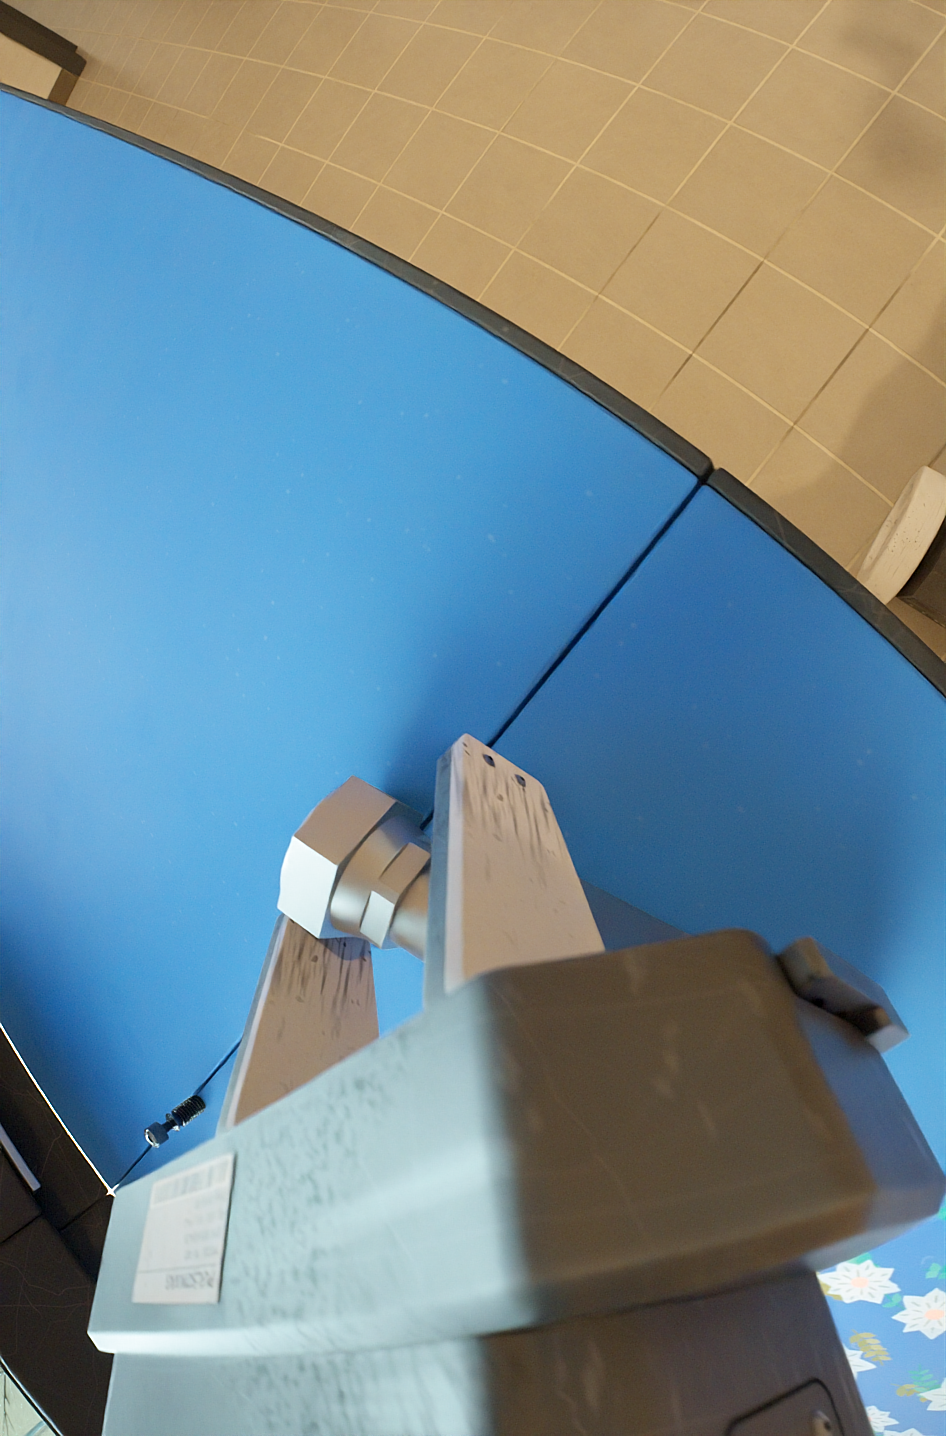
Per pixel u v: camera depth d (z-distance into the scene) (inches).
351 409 5.00
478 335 4.41
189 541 6.10
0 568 8.39
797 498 34.87
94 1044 9.27
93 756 7.54
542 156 38.06
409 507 4.87
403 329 4.68
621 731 4.35
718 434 36.42
